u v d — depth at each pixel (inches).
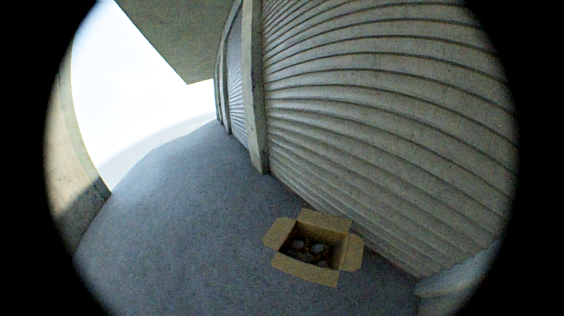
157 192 31.19
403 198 9.15
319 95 19.20
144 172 44.84
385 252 10.80
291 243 20.09
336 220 17.96
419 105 5.34
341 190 21.06
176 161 62.69
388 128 10.51
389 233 10.99
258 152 44.33
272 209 32.95
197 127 201.93
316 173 26.86
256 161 50.27
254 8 15.39
